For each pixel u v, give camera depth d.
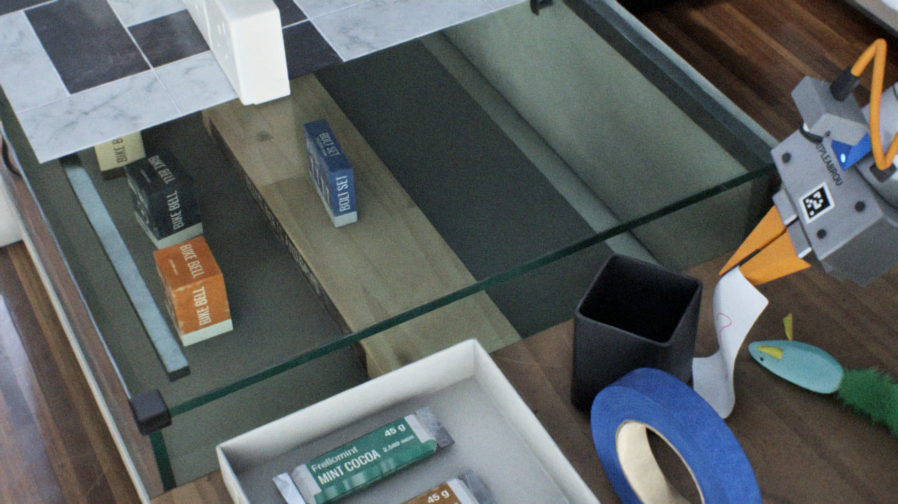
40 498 2.117
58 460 2.169
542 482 0.935
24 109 1.181
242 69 1.146
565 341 1.034
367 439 0.947
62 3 1.300
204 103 1.179
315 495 0.914
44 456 2.176
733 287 0.914
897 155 0.824
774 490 0.929
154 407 0.932
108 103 1.183
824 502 0.920
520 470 0.943
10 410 2.248
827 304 1.053
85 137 1.150
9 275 2.481
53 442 2.196
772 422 0.971
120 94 1.192
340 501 0.929
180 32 1.258
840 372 0.978
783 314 1.047
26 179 1.116
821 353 0.982
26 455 2.179
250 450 0.938
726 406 0.973
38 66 1.227
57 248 1.054
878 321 1.038
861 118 0.814
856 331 1.031
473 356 0.995
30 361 2.326
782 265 0.894
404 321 0.996
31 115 1.175
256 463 0.950
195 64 1.221
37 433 2.211
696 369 1.008
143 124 1.160
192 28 1.262
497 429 0.969
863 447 0.953
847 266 0.854
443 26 1.251
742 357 1.016
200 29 1.249
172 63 1.223
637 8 3.004
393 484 0.938
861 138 0.816
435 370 0.984
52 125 1.164
